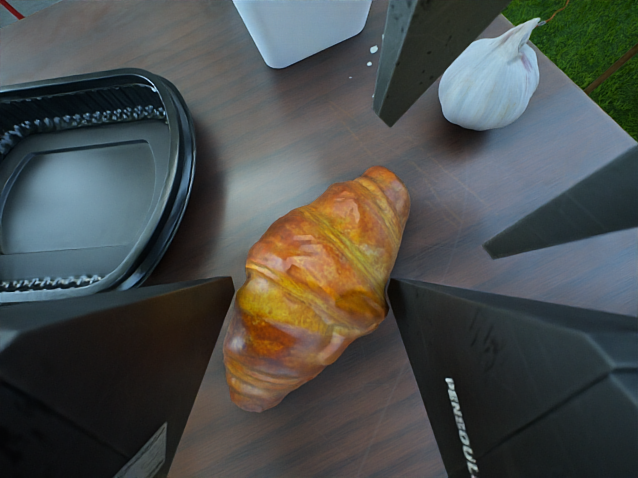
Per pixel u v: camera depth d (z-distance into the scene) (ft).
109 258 0.536
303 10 0.521
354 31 0.626
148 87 0.569
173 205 0.471
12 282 0.549
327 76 0.616
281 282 0.339
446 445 0.236
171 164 0.471
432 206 0.500
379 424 0.412
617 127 0.501
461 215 0.489
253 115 0.609
